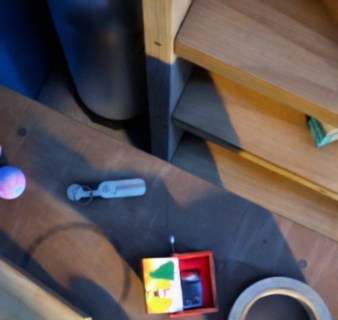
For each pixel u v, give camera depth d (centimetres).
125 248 108.4
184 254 104.5
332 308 107.3
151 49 117.8
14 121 110.9
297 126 146.8
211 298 107.0
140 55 157.0
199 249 108.4
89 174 109.9
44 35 185.0
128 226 108.8
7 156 110.2
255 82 112.0
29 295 98.5
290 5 111.4
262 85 111.9
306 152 146.1
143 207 109.2
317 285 107.7
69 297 107.4
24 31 170.8
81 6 139.8
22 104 111.3
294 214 183.7
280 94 112.0
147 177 109.8
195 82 148.0
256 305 107.3
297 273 107.9
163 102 140.6
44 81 201.3
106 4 139.3
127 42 147.4
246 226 108.9
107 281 107.7
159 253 108.3
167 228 108.8
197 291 107.0
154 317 107.0
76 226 108.8
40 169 109.9
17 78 180.0
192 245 108.5
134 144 200.3
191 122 146.9
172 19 103.8
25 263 108.0
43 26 181.5
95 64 157.6
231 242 108.5
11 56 169.9
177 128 168.6
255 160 150.0
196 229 108.8
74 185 109.1
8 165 110.0
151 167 110.0
